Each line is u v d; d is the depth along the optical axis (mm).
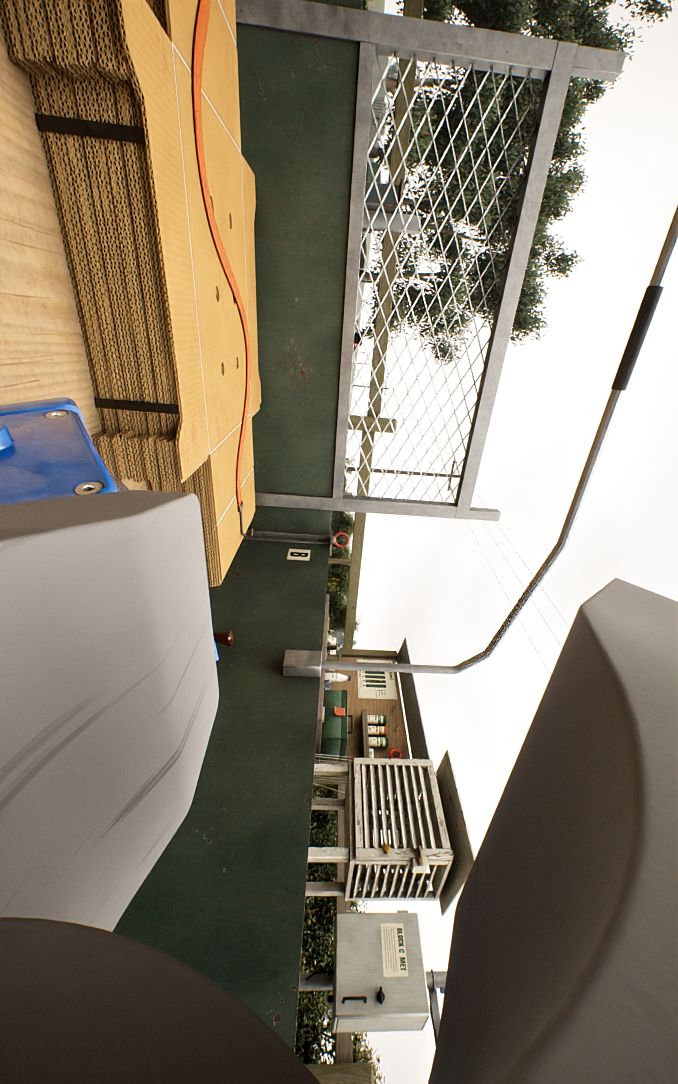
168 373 505
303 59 776
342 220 894
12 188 371
